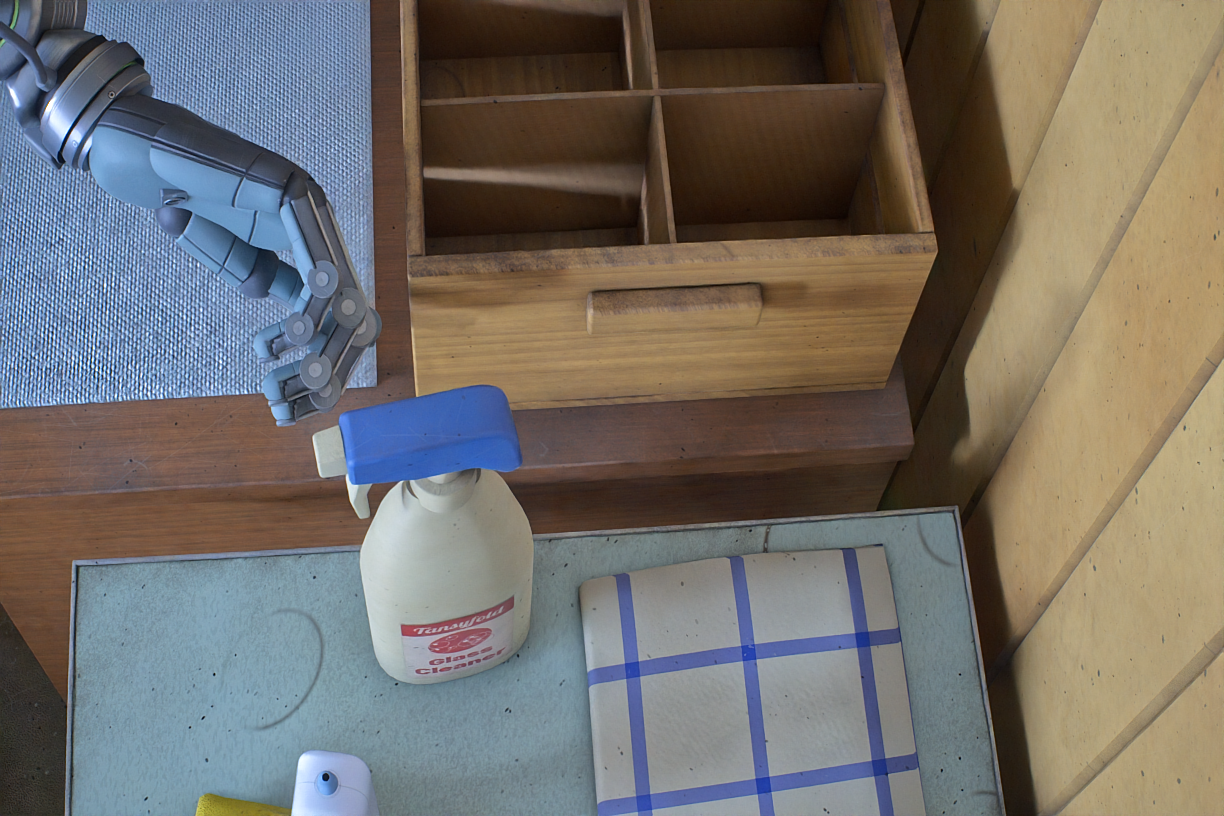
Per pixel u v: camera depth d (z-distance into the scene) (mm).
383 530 841
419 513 819
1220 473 711
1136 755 814
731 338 996
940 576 1018
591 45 1143
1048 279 919
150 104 836
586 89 1137
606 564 1010
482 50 1137
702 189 1065
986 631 1056
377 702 968
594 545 1015
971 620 1008
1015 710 1002
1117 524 833
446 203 1053
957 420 1102
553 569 1007
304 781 817
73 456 1019
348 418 761
